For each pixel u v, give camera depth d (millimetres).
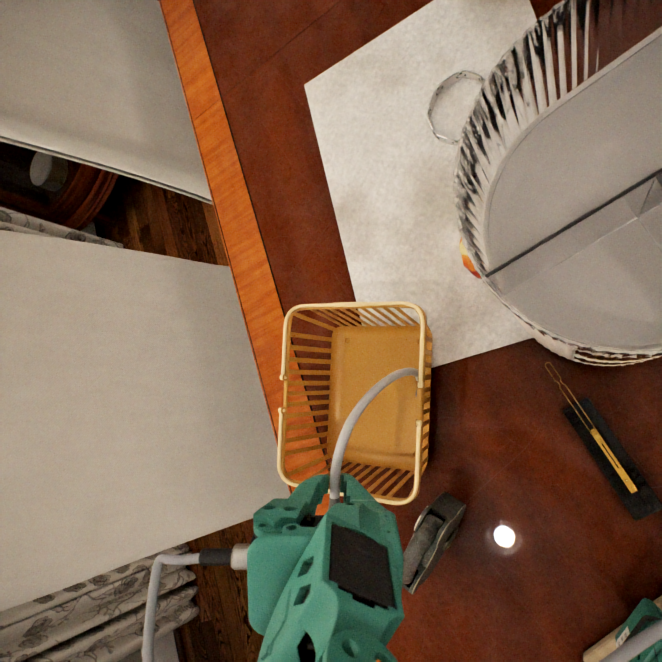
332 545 153
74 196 1652
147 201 1797
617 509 362
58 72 682
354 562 150
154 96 809
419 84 465
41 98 648
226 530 1497
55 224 1583
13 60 636
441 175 447
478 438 415
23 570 459
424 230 451
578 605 369
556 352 353
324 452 486
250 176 562
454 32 452
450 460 425
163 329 673
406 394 444
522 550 391
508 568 395
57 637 1128
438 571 422
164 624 1388
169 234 1726
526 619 386
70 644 1158
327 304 395
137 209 1821
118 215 1872
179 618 1433
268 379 526
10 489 473
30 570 463
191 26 631
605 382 372
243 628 1437
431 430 435
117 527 532
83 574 499
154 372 636
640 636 145
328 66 521
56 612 1139
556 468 384
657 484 352
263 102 561
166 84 843
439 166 449
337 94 510
